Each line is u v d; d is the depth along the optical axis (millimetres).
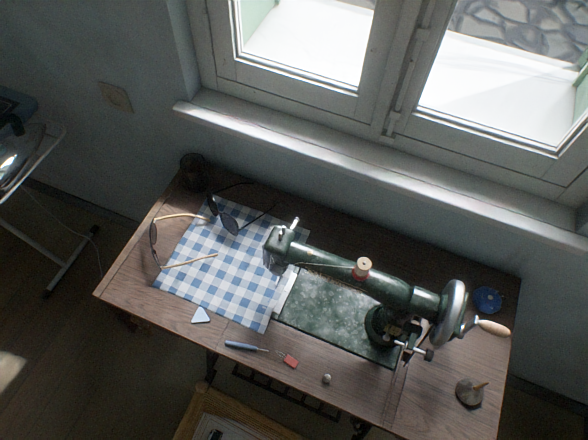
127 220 1902
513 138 845
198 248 1092
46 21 1026
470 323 814
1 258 1902
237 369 1582
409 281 1055
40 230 1977
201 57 999
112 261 1902
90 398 1616
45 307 1792
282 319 998
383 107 886
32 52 1156
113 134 1340
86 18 960
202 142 1173
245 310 1008
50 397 1615
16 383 1639
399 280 835
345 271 836
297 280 1048
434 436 882
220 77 1029
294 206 1161
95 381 1646
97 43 1015
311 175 1092
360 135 993
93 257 1911
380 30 764
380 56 806
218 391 1210
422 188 931
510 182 924
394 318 868
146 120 1198
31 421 1573
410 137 941
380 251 1096
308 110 996
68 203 2046
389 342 959
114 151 1431
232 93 1055
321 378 937
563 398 1544
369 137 987
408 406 910
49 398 1614
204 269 1063
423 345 976
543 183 890
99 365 1677
